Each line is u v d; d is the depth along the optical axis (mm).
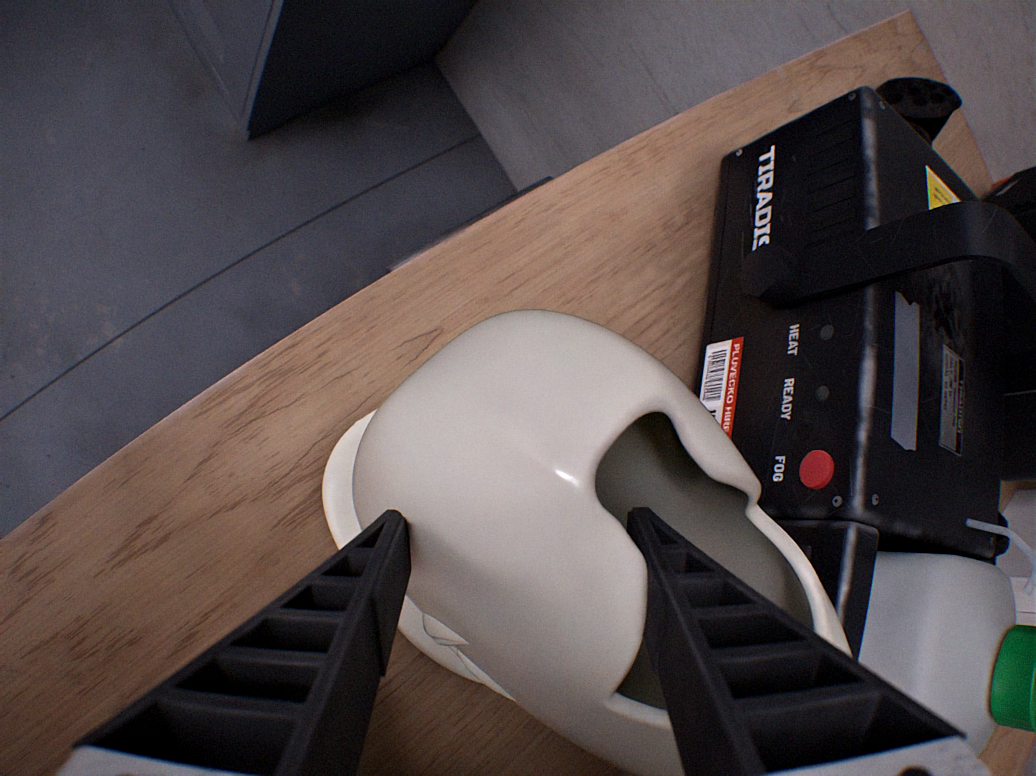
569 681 148
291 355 265
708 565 125
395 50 1116
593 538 126
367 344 281
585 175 345
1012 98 581
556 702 167
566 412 132
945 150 583
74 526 216
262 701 83
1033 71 549
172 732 82
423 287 296
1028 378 314
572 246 336
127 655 219
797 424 275
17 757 192
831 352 268
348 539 258
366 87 1220
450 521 138
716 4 795
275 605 109
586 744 186
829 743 84
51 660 204
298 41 856
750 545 186
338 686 91
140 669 221
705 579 120
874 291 258
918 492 260
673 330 363
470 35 1177
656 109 986
